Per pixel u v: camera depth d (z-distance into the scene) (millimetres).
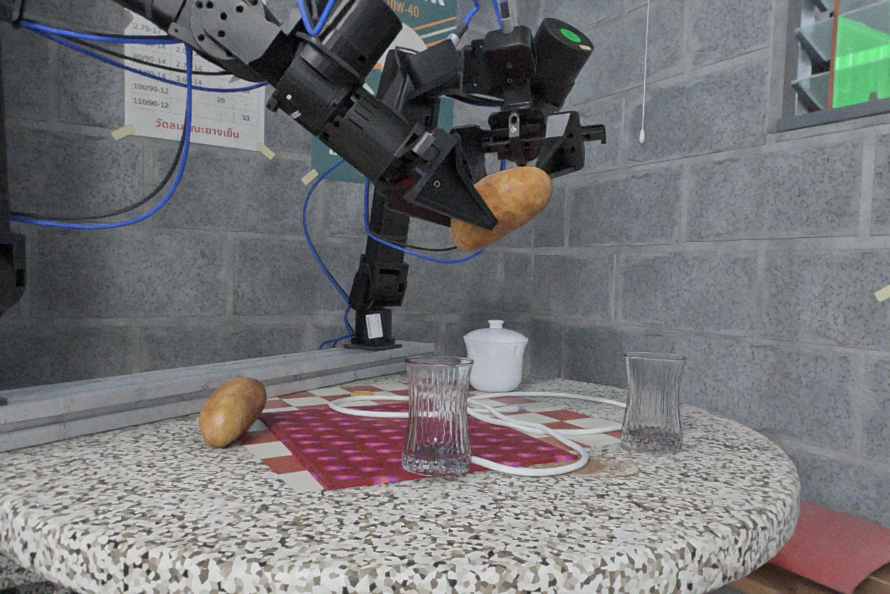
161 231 1482
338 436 643
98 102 1407
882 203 1212
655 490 520
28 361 1360
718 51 1500
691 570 419
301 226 1649
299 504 466
